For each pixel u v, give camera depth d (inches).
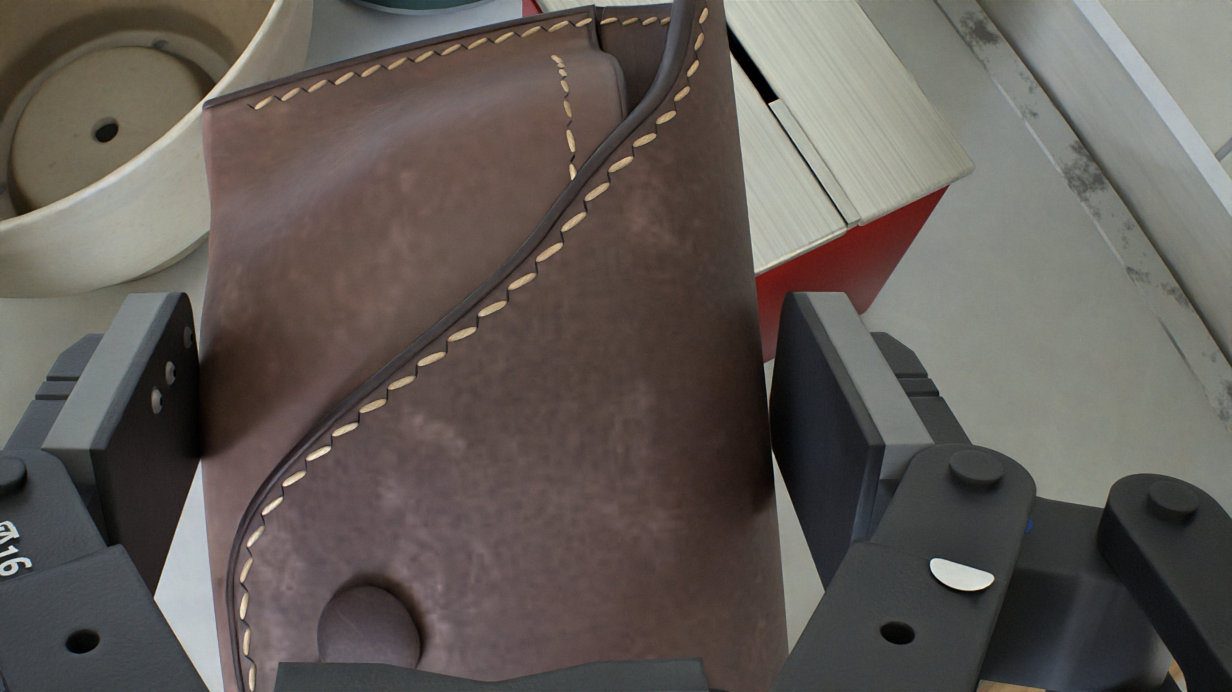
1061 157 14.97
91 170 13.33
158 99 13.70
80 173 13.31
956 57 15.50
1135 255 14.54
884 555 3.42
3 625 2.90
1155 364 14.10
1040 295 14.33
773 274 10.63
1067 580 3.99
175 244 11.47
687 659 3.39
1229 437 13.82
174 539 12.62
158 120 13.60
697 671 3.35
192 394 5.46
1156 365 14.10
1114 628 4.03
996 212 14.69
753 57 10.96
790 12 11.17
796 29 11.10
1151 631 4.00
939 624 3.15
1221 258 13.64
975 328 14.11
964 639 3.09
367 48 14.97
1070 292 14.37
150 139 13.51
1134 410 13.87
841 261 11.38
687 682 3.31
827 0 11.25
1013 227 14.64
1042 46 15.14
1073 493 13.45
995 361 13.98
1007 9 15.46
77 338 13.33
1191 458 13.69
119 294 13.56
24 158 13.35
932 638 3.09
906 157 10.68
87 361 4.97
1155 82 12.87
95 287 11.52
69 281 10.79
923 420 4.88
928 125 10.82
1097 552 4.09
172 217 10.71
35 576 3.10
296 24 10.88
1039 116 15.17
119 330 4.90
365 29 15.07
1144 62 12.92
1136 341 14.20
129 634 2.93
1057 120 15.18
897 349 5.43
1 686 3.89
